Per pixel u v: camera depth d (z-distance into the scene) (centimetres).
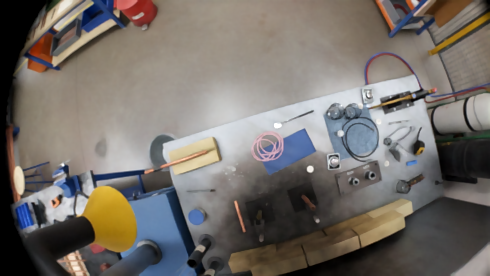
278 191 113.7
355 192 113.6
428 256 68.3
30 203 102.1
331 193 113.7
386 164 113.6
